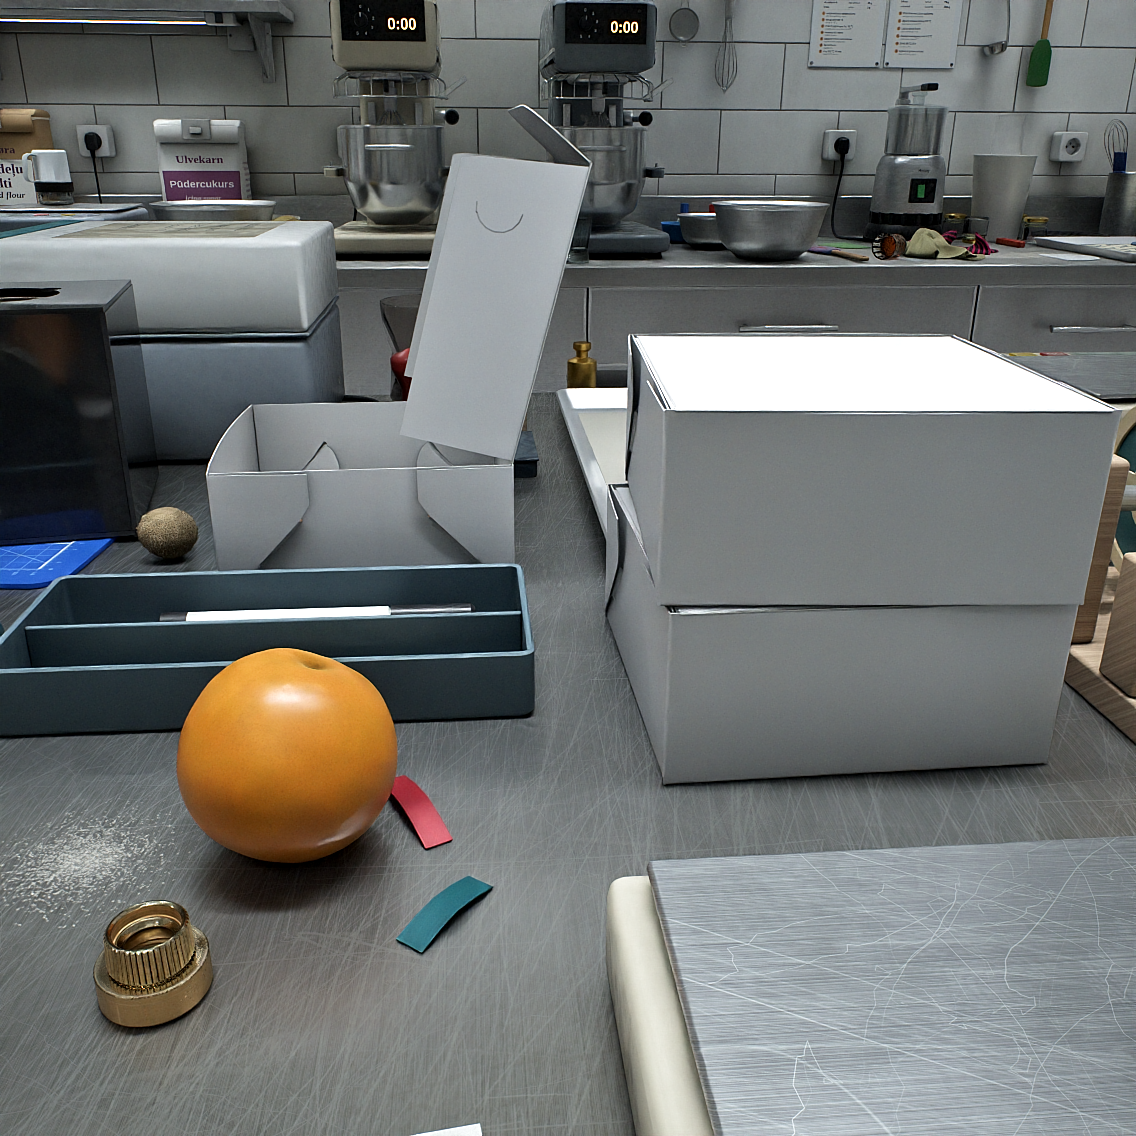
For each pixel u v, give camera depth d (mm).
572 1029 284
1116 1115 209
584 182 490
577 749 415
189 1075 269
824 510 356
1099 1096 213
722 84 2550
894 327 2172
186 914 292
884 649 378
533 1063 273
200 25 2451
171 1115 258
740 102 2613
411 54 2004
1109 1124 207
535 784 392
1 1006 290
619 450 810
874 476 351
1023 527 359
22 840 359
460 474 530
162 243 717
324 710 324
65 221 868
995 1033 228
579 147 2102
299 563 539
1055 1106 211
